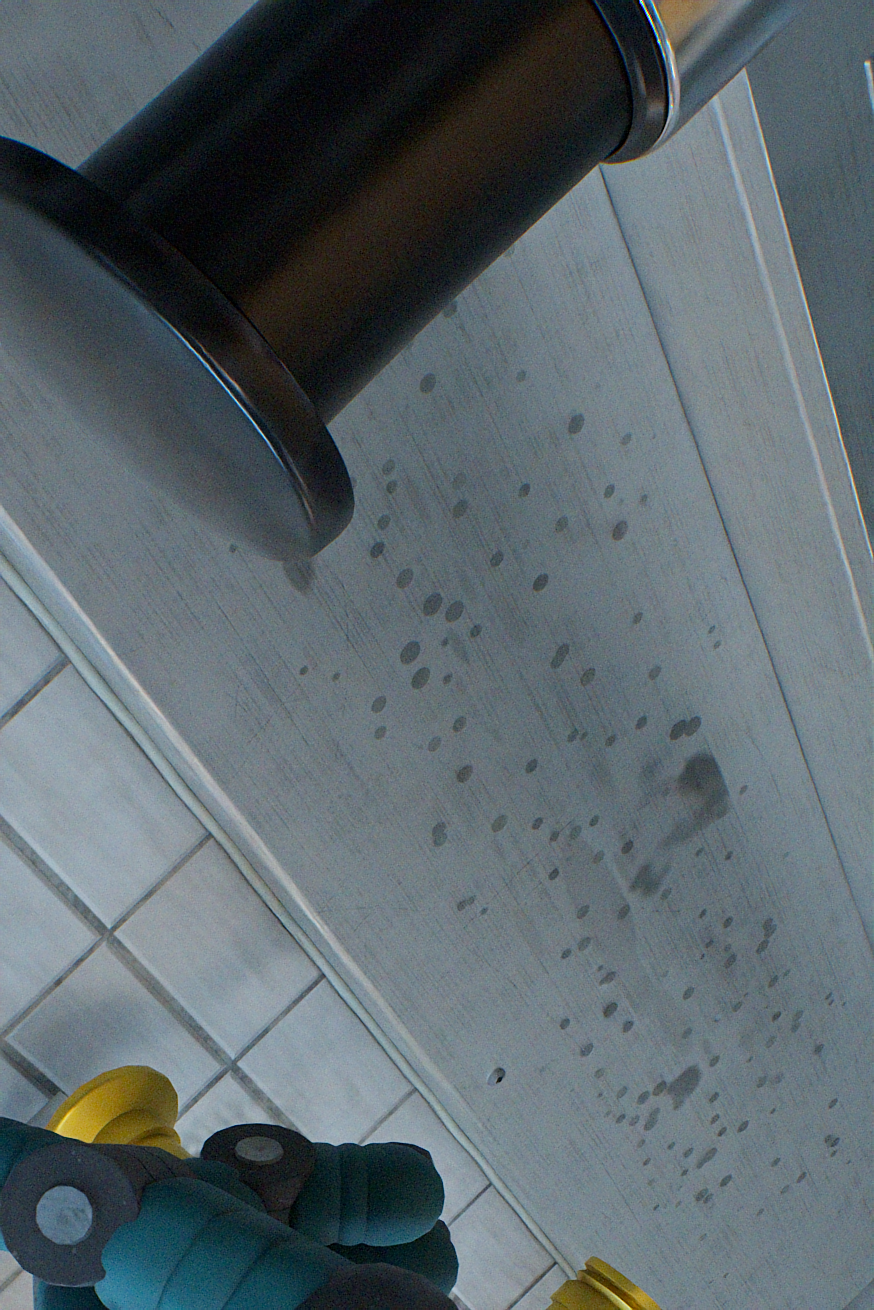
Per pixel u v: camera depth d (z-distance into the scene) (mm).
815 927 993
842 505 708
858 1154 1175
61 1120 710
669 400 717
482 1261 1036
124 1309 208
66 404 250
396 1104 910
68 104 521
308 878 750
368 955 798
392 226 224
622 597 764
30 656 645
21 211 212
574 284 659
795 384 665
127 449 247
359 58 220
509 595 726
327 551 662
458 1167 971
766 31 237
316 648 685
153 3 519
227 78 222
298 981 818
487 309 643
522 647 746
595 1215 1030
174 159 220
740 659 830
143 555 619
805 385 662
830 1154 1153
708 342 679
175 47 529
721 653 820
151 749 690
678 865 891
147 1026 780
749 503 749
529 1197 983
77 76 518
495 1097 911
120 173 221
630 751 822
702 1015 978
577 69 226
